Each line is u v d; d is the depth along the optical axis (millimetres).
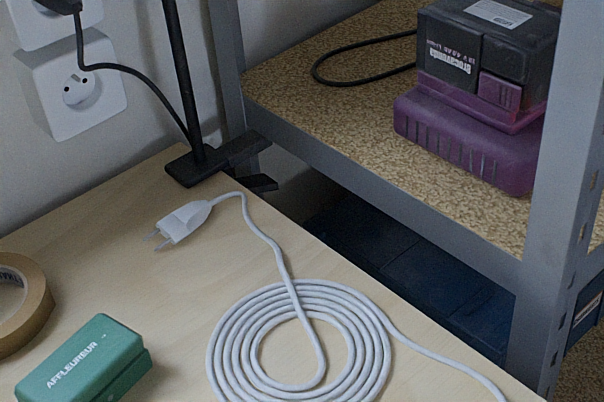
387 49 871
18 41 646
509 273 631
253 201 763
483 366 596
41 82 670
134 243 728
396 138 743
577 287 622
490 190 676
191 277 689
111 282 691
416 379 591
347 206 959
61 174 779
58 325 656
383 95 801
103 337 591
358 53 868
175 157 826
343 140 746
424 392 582
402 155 722
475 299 835
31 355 633
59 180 781
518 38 613
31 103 706
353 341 619
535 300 619
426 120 693
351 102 795
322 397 578
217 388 591
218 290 675
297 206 1075
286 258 699
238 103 834
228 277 686
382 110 780
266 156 983
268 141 840
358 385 585
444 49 660
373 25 915
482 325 807
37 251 728
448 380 589
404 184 690
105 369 570
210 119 886
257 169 945
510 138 656
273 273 686
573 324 910
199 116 873
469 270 868
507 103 634
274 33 895
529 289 618
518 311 643
